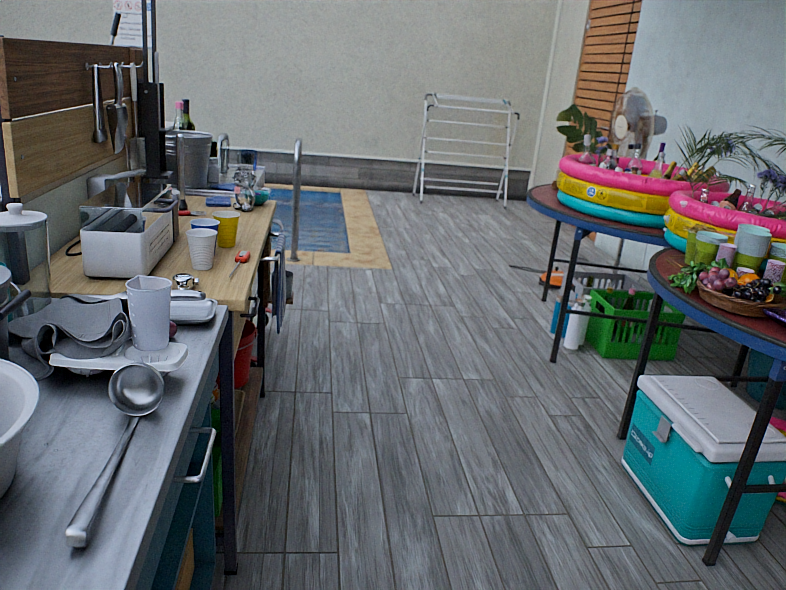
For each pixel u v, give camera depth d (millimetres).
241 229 1804
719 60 3683
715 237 2012
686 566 1745
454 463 2141
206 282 1364
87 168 1660
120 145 1676
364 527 1800
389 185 6747
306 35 6066
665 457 1923
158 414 854
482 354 3009
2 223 1027
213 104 6209
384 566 1662
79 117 1458
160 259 1454
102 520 649
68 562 589
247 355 2195
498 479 2075
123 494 692
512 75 6427
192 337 1095
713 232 2015
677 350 3268
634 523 1912
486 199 6849
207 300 1224
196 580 1398
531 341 3212
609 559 1753
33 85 1202
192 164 2222
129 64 1823
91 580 572
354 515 1846
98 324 1061
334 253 4384
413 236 5028
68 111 1390
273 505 1854
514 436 2338
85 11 5754
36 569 576
